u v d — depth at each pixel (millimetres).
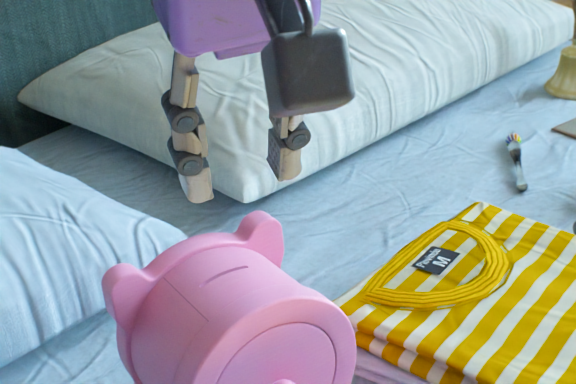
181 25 312
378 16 970
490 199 815
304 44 249
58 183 705
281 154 396
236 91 847
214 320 469
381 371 579
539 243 665
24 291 594
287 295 478
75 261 622
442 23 984
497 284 614
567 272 624
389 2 1001
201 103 846
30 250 612
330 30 251
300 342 494
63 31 1094
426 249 666
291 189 865
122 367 628
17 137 1091
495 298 599
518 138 901
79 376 622
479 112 1009
